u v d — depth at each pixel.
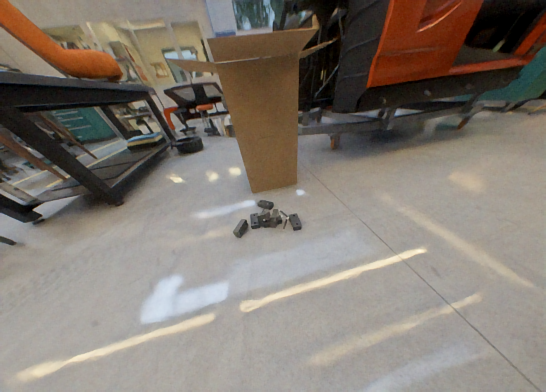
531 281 0.464
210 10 4.628
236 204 0.975
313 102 1.341
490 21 1.209
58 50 1.107
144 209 1.055
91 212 1.108
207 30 3.527
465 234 0.618
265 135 0.795
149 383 0.385
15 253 0.844
